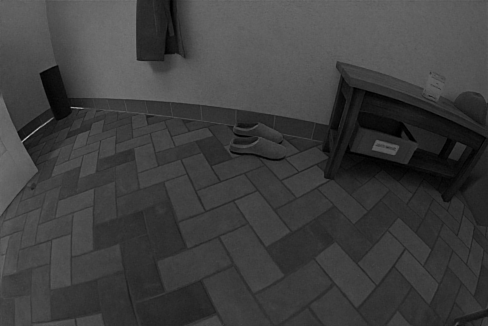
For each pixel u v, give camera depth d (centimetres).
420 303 36.2
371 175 84.4
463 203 65.8
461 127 47.2
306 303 43.8
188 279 48.9
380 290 43.4
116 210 65.3
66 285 38.7
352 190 77.1
